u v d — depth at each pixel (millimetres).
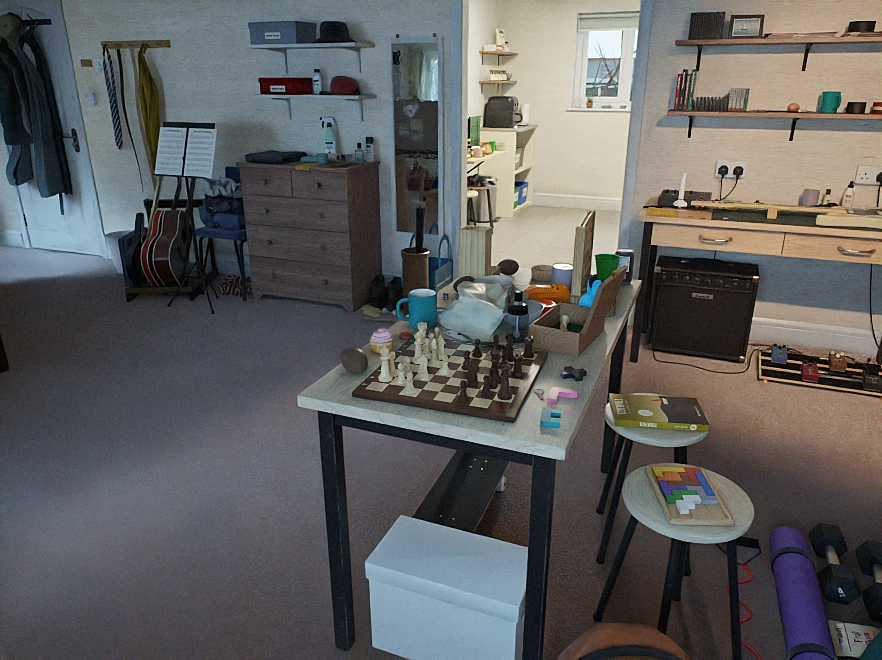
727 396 3125
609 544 2139
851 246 2935
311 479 2485
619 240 3871
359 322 4069
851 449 2681
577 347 1659
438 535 1750
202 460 2610
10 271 5144
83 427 2856
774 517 2270
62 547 2129
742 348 3439
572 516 2275
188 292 4639
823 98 3177
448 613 1613
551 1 6973
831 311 3579
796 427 2849
